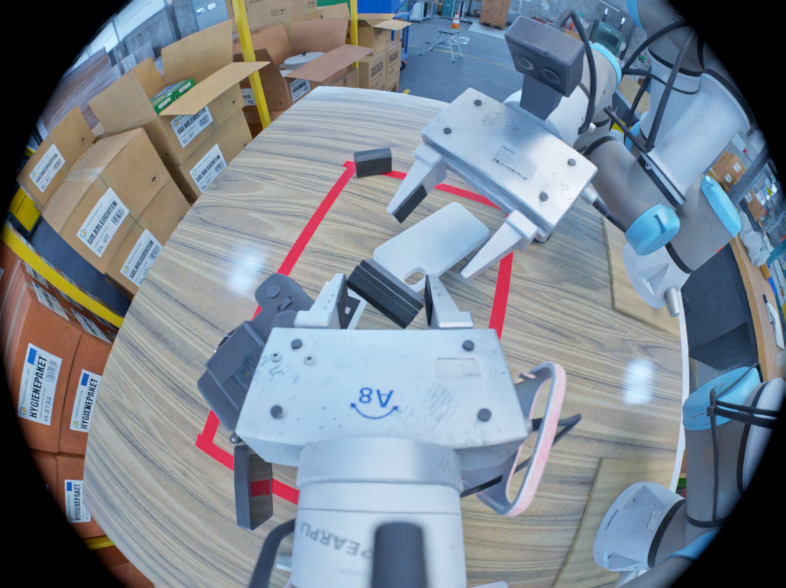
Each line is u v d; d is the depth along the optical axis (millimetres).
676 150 120
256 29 955
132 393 227
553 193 155
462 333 140
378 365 124
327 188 372
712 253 186
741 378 76
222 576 142
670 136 122
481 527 198
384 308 185
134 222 497
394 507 65
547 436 98
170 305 284
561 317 300
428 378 118
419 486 72
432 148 194
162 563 124
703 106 74
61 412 250
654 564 75
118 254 472
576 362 276
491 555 181
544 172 157
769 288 398
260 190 371
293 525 80
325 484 73
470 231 336
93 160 367
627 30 4296
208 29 452
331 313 156
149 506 164
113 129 451
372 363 124
